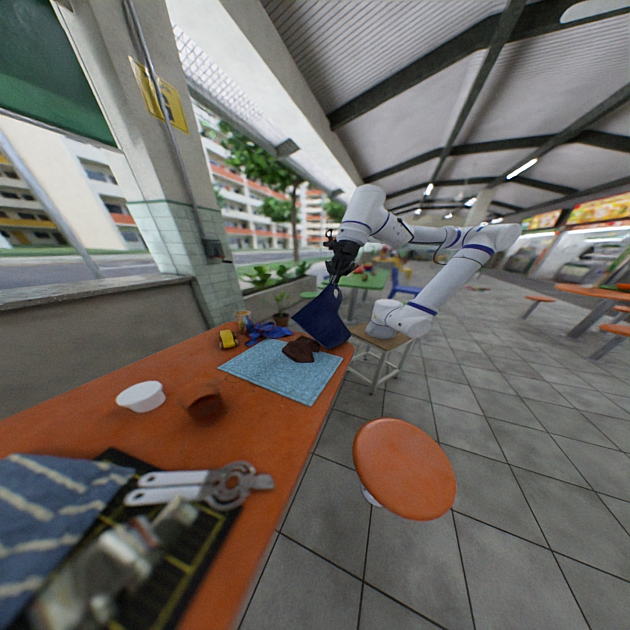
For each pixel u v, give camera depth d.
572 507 0.732
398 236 0.594
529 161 4.027
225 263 1.616
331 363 0.602
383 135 3.334
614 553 0.623
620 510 0.727
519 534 0.659
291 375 0.541
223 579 0.213
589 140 3.507
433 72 2.125
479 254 0.780
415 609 0.517
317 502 0.726
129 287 1.075
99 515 0.258
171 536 0.237
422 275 6.748
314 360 0.614
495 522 0.686
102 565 0.178
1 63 0.671
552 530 0.670
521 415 1.134
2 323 0.783
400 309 0.966
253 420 0.405
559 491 0.780
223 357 0.623
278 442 0.361
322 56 1.851
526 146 3.790
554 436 1.011
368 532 0.653
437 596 0.537
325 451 0.906
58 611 0.157
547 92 2.671
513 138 3.792
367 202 0.502
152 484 0.284
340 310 2.878
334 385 0.512
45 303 0.824
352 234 0.523
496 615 0.511
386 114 2.832
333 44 1.769
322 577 0.563
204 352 0.648
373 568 0.581
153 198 1.146
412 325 0.854
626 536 0.661
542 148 3.663
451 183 6.210
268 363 0.592
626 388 1.385
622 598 0.542
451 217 12.509
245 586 0.210
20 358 0.845
